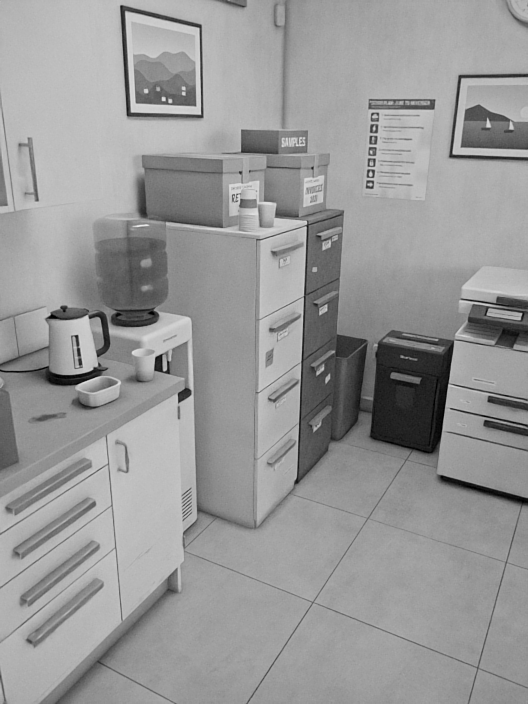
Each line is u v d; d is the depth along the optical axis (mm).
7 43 1578
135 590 2072
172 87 2659
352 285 3686
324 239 2814
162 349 2309
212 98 2940
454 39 3026
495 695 1971
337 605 2327
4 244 2063
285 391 2672
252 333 2429
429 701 1946
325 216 2776
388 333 3479
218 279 2429
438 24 3040
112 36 2314
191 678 2013
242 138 2749
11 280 2114
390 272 3547
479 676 2038
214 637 2174
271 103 3434
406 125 3256
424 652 2127
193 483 2692
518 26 2881
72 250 2334
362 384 3857
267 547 2638
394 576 2481
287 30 3409
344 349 3700
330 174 3542
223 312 2466
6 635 1587
